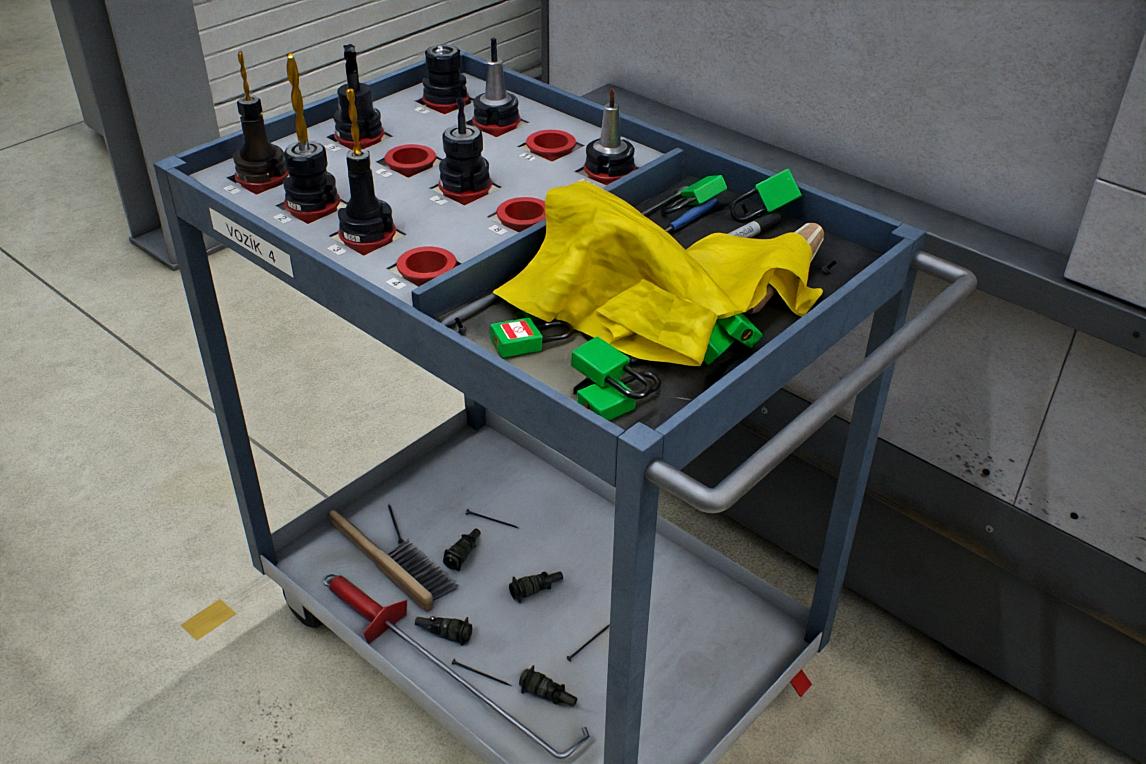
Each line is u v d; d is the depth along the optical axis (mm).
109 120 2720
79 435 2325
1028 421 1515
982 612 1774
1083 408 1449
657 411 1101
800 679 1780
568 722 1634
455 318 1192
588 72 1770
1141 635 1551
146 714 1798
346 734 1773
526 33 3494
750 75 1562
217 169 1455
